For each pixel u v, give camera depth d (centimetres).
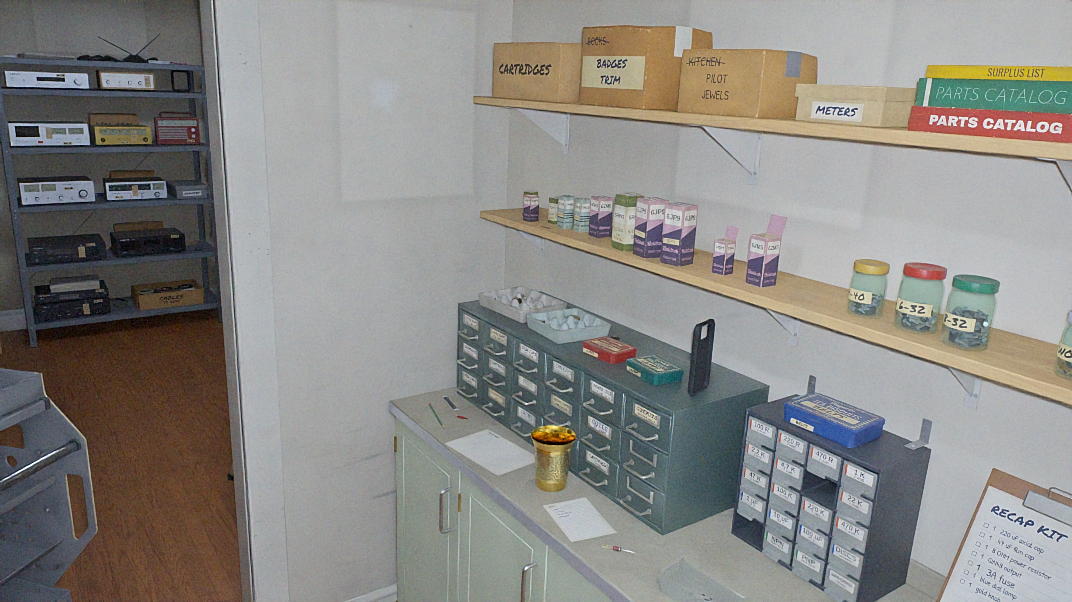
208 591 278.1
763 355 173.2
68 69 518.7
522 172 242.5
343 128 215.5
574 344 191.8
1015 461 131.7
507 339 203.3
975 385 135.0
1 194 514.6
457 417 214.3
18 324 536.9
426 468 212.8
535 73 192.8
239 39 193.1
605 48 171.2
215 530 314.8
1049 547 125.2
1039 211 124.0
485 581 192.2
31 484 206.1
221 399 438.7
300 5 201.1
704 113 150.8
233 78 194.5
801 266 162.1
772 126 135.0
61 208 495.3
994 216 129.6
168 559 295.2
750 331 175.4
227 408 427.5
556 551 160.2
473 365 220.1
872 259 148.7
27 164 518.7
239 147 199.4
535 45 191.6
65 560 213.8
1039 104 101.4
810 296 146.6
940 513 143.7
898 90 124.0
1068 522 123.6
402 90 222.5
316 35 205.3
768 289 150.4
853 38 146.4
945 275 124.2
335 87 211.5
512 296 225.8
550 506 171.4
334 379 232.7
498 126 243.4
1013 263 128.1
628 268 207.0
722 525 166.9
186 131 535.7
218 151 201.5
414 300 241.6
